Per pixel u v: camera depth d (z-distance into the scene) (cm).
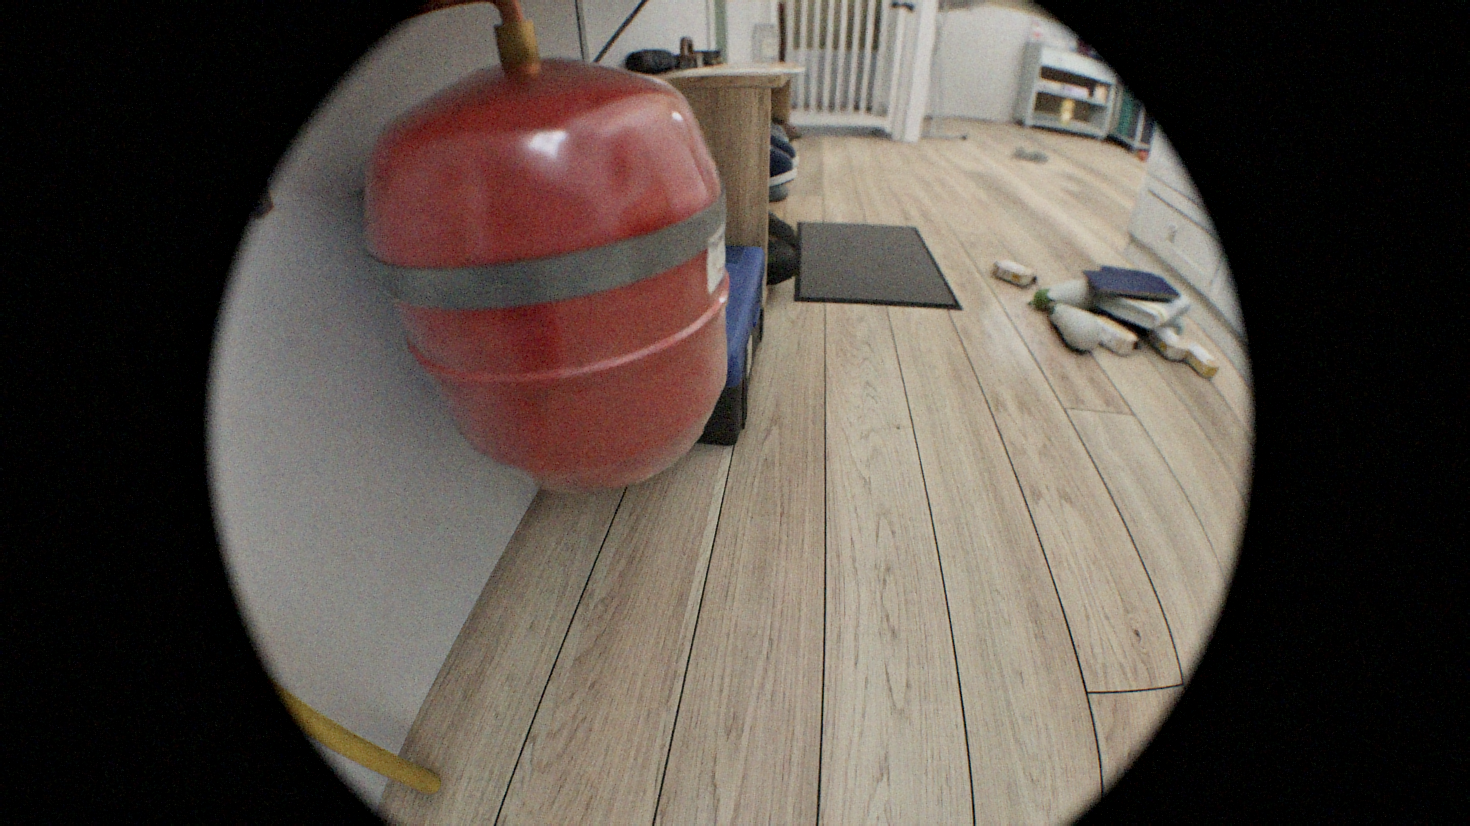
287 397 28.9
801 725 42.8
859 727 42.4
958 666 46.2
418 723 42.2
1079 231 150.9
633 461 36.7
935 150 256.5
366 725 36.0
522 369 28.5
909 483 65.6
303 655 30.0
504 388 29.1
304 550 30.8
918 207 165.7
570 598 53.5
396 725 39.8
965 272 120.7
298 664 29.4
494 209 22.8
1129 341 86.7
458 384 29.8
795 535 59.5
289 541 29.5
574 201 23.7
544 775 39.4
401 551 41.1
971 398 79.9
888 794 37.8
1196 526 56.8
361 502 36.3
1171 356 87.4
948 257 128.6
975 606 51.2
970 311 104.0
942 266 123.7
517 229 23.3
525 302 25.4
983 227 149.7
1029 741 39.9
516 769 39.7
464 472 49.9
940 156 242.7
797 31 399.9
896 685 45.2
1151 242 118.1
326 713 31.5
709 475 67.7
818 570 55.6
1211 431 71.6
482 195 22.4
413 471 42.3
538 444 33.1
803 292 110.9
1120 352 88.8
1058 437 71.9
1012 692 43.7
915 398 80.2
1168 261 110.9
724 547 58.4
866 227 146.2
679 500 64.3
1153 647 45.1
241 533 25.3
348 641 34.8
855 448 71.2
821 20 381.9
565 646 49.1
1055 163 247.0
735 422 68.6
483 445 35.0
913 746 40.7
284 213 26.2
